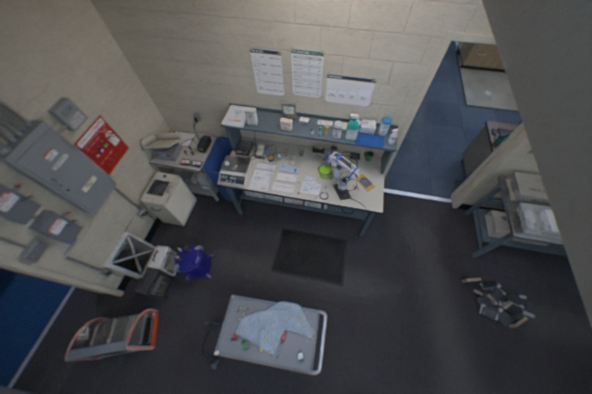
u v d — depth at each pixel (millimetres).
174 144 2995
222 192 3374
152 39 2242
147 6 2006
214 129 3108
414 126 4294
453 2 1603
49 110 1891
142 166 2923
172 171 3482
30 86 1767
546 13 346
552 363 2569
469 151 3615
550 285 2955
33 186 1888
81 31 2031
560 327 2733
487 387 2474
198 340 2702
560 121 272
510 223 2497
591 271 205
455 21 1685
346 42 1936
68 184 2032
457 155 3963
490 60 4828
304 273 3043
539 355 2605
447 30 1738
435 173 3790
